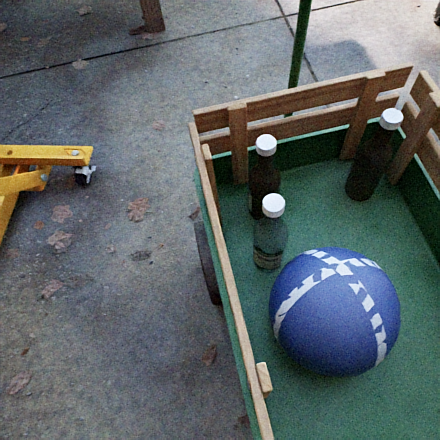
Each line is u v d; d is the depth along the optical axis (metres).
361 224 0.774
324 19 1.426
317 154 0.825
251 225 0.791
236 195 0.828
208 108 0.631
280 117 1.220
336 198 0.806
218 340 0.912
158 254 1.028
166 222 1.072
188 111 1.262
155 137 1.220
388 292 0.534
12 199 1.083
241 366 0.576
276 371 0.657
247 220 0.797
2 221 1.044
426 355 0.651
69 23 1.530
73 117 1.288
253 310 0.709
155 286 0.987
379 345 0.514
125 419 0.847
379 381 0.638
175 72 1.353
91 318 0.960
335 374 0.543
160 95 1.305
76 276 1.013
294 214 0.796
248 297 0.721
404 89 1.236
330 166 0.845
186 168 1.154
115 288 0.992
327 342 0.510
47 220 1.105
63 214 1.107
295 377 0.650
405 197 0.785
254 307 0.711
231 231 0.788
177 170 1.153
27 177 1.022
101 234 1.070
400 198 0.794
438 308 0.686
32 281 1.019
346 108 0.701
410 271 0.721
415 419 0.609
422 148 0.676
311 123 0.715
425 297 0.696
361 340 0.503
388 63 1.295
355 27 1.392
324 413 0.622
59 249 1.055
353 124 0.728
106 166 1.180
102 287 0.996
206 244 0.812
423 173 0.711
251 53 1.369
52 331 0.952
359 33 1.376
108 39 1.466
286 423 0.619
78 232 1.079
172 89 1.315
